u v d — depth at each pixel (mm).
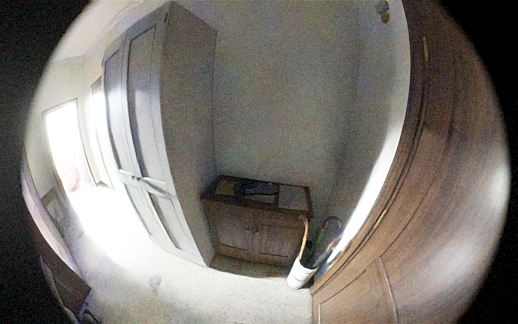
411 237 300
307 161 1132
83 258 608
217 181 1194
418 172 318
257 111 1013
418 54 199
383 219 482
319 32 661
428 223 241
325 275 885
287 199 1038
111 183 1917
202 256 1113
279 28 693
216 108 1041
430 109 239
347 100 863
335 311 573
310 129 1013
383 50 415
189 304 838
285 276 1232
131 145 658
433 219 224
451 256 109
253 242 1133
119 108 549
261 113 1016
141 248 1203
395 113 442
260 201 1007
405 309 170
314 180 1199
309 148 1081
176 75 556
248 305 939
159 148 630
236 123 1078
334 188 1166
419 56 199
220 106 1030
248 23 692
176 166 731
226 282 1124
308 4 546
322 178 1179
